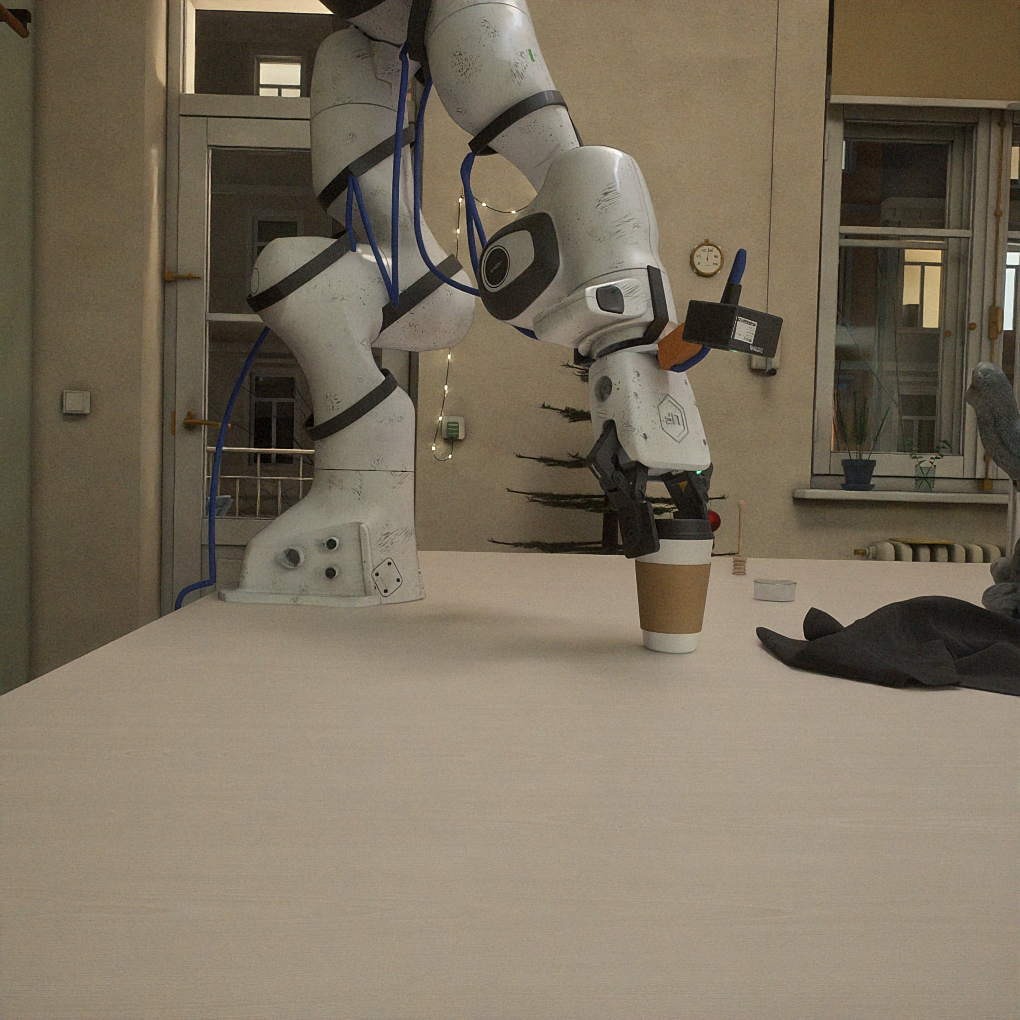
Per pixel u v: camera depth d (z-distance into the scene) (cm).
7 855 34.7
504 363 314.3
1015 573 103.5
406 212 104.0
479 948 28.8
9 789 41.6
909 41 317.9
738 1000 26.3
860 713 59.3
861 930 30.6
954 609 81.1
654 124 312.2
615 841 37.5
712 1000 26.3
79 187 309.9
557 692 62.8
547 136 95.4
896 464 334.6
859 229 332.1
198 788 42.4
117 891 32.0
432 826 38.6
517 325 89.3
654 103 312.0
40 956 27.7
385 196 103.3
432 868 34.5
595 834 38.2
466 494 315.7
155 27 317.2
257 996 25.9
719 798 42.9
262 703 57.8
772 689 65.4
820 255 332.4
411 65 106.8
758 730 54.6
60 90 308.7
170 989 26.1
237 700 58.4
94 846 35.7
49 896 31.5
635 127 312.1
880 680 67.6
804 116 312.9
